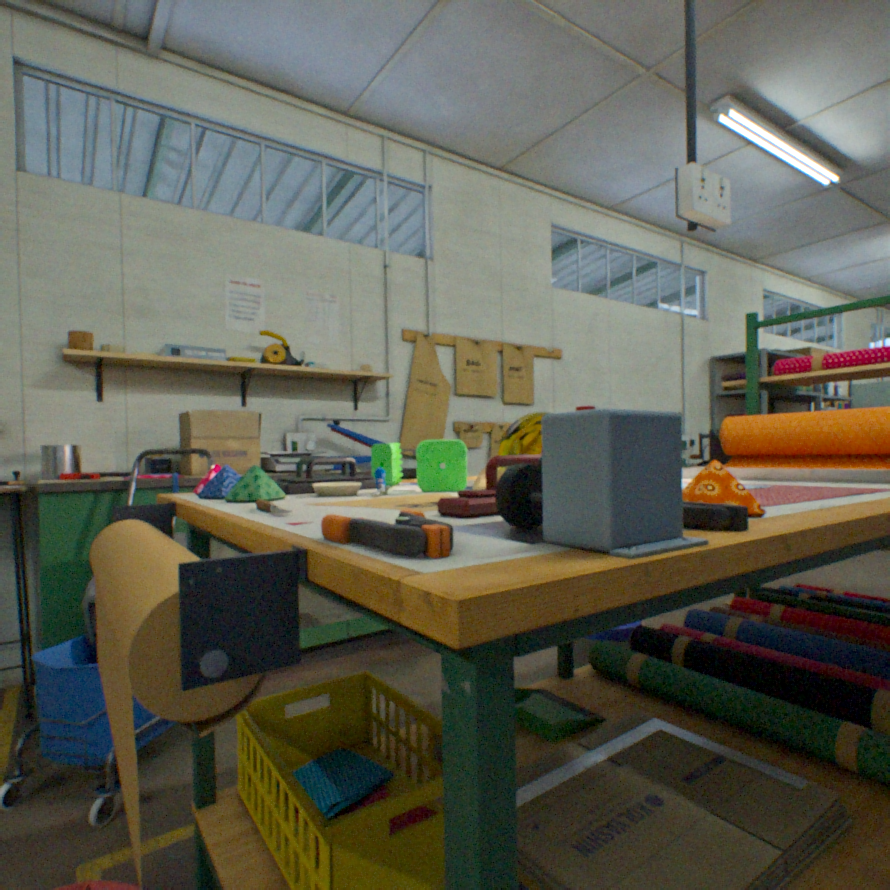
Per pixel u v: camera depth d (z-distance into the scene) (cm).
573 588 35.1
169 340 274.7
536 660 257.8
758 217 482.7
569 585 34.9
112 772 149.5
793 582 397.4
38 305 245.0
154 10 246.3
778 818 104.8
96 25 253.7
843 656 172.6
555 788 115.4
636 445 42.7
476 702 37.1
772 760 131.8
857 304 219.0
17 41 240.6
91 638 175.9
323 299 320.3
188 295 279.6
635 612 46.7
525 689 169.1
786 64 290.5
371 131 336.3
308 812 86.5
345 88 303.0
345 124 328.0
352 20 255.7
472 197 381.7
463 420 377.7
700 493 62.6
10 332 239.4
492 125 339.8
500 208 396.0
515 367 400.4
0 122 237.4
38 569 245.1
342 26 259.2
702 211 136.3
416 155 356.0
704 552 43.6
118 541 76.8
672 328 514.5
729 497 61.6
